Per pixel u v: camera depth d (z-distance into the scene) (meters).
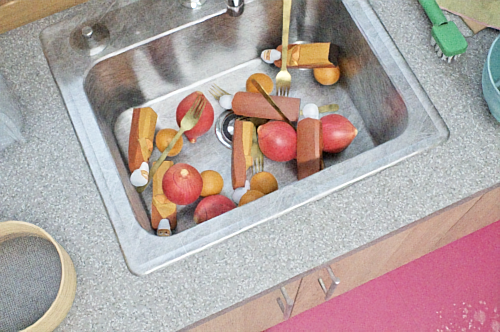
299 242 0.958
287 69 1.260
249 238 0.961
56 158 1.014
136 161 1.133
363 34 1.087
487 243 1.874
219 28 1.142
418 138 1.013
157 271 0.945
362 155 1.004
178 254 0.950
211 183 1.126
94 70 1.085
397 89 1.048
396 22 1.094
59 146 1.021
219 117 1.223
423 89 1.043
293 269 0.943
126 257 0.950
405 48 1.076
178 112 1.165
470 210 1.381
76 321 0.921
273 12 1.170
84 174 1.003
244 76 1.256
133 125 1.173
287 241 0.959
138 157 1.139
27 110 1.046
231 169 1.155
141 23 1.100
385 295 1.824
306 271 0.945
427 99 1.036
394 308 1.811
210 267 0.946
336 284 1.168
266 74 1.256
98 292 0.936
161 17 1.104
